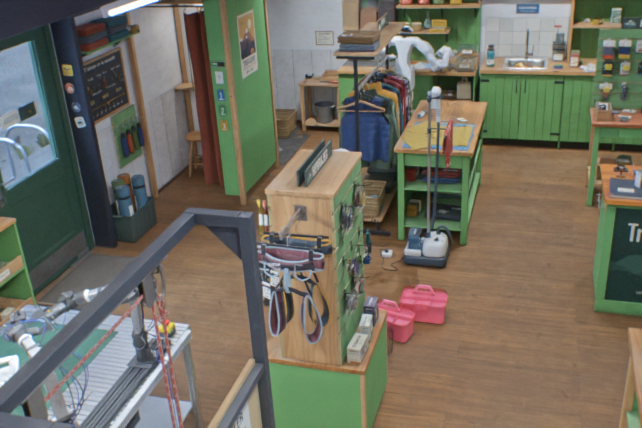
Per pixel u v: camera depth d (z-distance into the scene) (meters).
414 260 5.952
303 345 3.911
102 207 6.423
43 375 1.581
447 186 6.179
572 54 7.863
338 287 3.703
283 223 3.621
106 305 1.800
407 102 6.973
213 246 6.496
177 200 7.468
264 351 2.402
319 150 3.848
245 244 2.231
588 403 4.376
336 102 9.316
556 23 8.165
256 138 7.453
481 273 5.822
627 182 5.028
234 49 6.760
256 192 7.547
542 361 4.764
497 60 8.368
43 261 5.936
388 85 6.630
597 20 7.856
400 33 7.950
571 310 5.281
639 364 3.238
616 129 6.474
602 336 4.976
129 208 6.567
